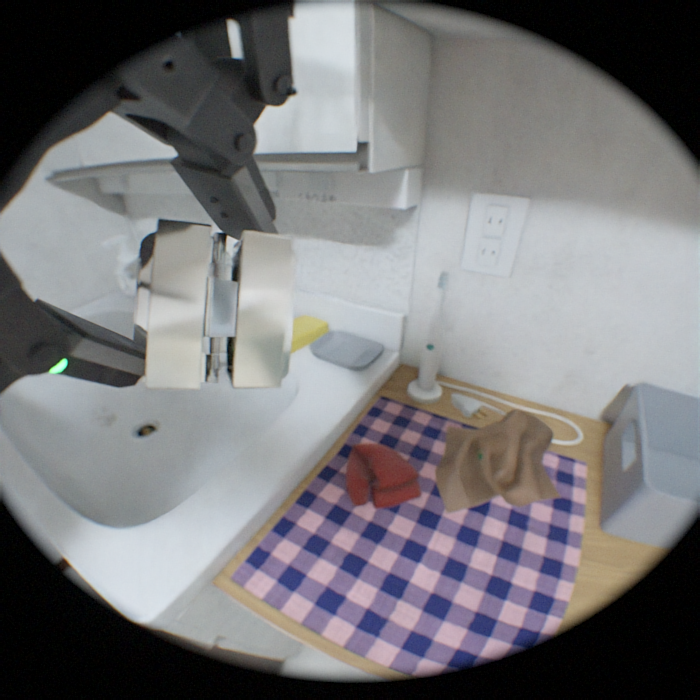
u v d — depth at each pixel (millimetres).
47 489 350
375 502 380
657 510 279
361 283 571
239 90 71
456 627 268
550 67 290
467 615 277
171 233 88
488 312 494
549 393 521
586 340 444
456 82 344
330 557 332
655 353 405
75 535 302
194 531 319
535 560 319
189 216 686
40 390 658
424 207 451
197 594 290
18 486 343
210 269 160
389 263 523
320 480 415
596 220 359
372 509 380
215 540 312
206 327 109
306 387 514
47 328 59
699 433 384
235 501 351
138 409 670
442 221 450
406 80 312
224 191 88
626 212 339
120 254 758
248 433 614
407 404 530
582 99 296
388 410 519
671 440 410
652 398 399
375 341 586
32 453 478
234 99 72
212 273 636
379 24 242
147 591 262
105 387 722
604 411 489
